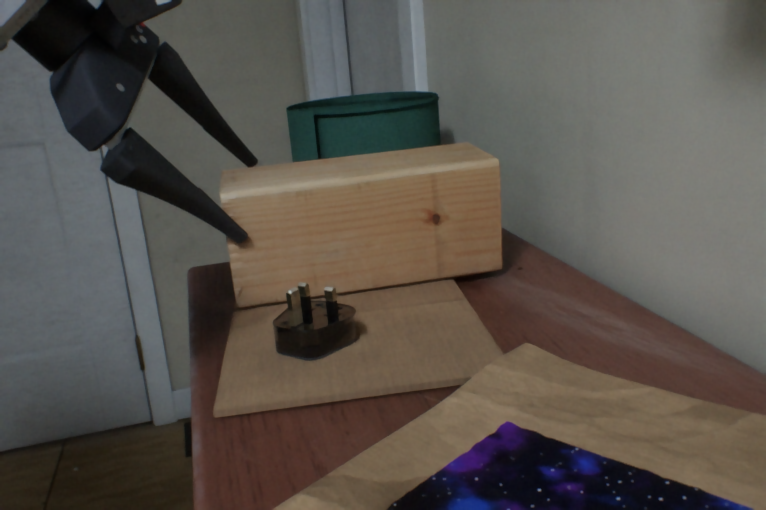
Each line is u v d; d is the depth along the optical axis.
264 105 1.950
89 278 1.954
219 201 1.984
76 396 2.024
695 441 0.346
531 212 0.704
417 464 0.347
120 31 0.476
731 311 0.453
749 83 0.412
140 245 1.949
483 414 0.385
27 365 1.973
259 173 0.582
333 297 0.470
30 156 1.854
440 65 0.891
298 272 0.552
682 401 0.382
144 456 1.939
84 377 2.016
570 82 0.598
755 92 0.408
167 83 0.564
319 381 0.430
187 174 1.947
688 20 0.452
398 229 0.556
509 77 0.707
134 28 0.530
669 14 0.468
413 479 0.336
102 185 1.905
